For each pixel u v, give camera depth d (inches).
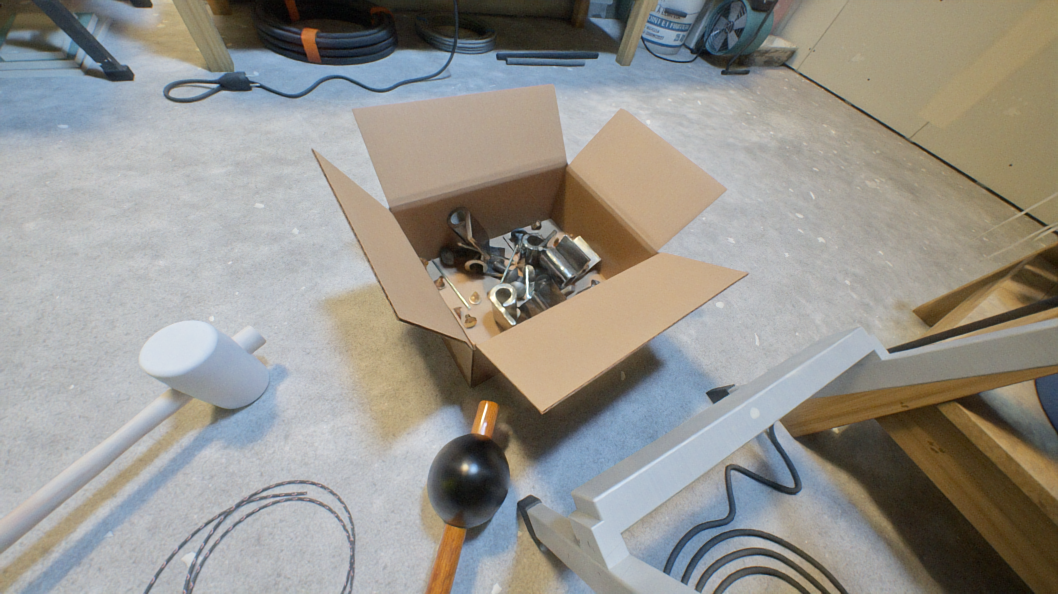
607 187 20.56
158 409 12.40
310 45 32.00
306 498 13.71
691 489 16.76
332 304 18.98
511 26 49.50
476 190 19.32
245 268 19.27
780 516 16.77
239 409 15.19
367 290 19.90
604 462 16.76
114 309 16.65
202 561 12.08
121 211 19.92
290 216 22.00
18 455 12.84
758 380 11.51
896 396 14.49
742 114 46.19
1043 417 13.34
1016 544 12.69
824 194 37.22
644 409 18.76
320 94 30.62
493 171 19.38
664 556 14.92
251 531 12.90
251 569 12.30
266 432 14.88
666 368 20.55
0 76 24.50
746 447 18.55
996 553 17.60
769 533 16.04
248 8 38.01
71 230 18.63
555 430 17.23
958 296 25.49
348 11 39.35
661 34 52.10
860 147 47.45
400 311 9.40
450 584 11.18
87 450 13.34
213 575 12.02
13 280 16.52
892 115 53.23
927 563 16.70
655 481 8.07
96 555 11.73
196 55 30.74
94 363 15.14
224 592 11.83
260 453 14.39
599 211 21.28
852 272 29.76
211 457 13.99
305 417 15.50
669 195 18.73
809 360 11.07
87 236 18.61
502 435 16.63
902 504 18.26
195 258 19.05
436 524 14.11
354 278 20.20
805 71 61.52
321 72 32.82
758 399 9.85
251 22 36.21
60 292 16.62
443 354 18.48
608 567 7.06
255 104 28.10
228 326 17.22
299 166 24.80
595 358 11.44
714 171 35.57
